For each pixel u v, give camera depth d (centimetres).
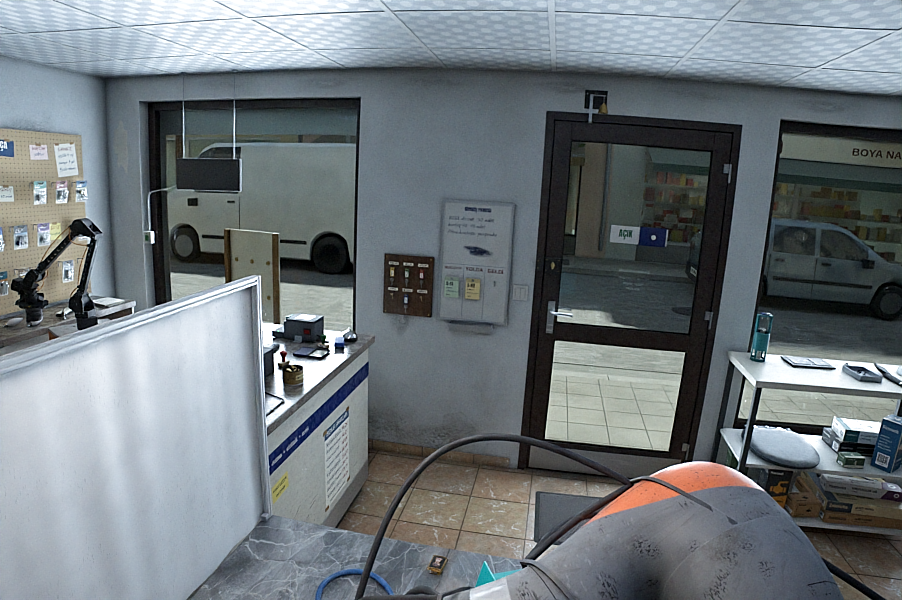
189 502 125.9
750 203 285.1
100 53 267.0
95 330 91.5
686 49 218.1
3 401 76.6
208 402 132.1
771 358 288.4
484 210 312.1
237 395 145.4
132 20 206.3
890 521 258.3
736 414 318.2
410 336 337.2
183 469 123.1
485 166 308.4
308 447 222.7
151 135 353.2
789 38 185.6
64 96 311.8
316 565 143.6
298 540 153.6
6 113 276.4
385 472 329.5
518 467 341.2
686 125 283.2
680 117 283.4
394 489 311.4
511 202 309.8
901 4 144.1
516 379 330.2
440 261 322.4
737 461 293.4
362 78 310.8
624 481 52.5
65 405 88.4
